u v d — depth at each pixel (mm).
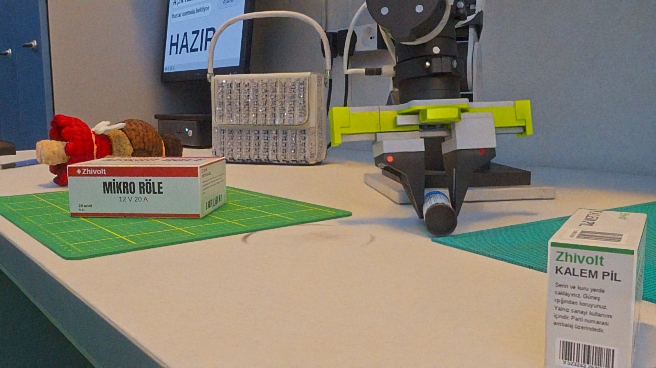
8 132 1922
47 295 415
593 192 725
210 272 401
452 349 273
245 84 1070
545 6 991
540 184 696
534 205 641
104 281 383
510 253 433
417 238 494
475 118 551
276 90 1054
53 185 839
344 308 329
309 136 1045
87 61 1589
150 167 572
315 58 1481
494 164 773
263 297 349
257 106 1068
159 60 1709
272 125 1056
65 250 455
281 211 608
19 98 1760
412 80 546
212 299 346
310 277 388
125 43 1646
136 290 364
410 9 488
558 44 979
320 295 352
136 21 1658
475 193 664
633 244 233
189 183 570
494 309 325
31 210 628
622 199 673
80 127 815
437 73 534
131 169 574
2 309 1044
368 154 1269
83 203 584
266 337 290
